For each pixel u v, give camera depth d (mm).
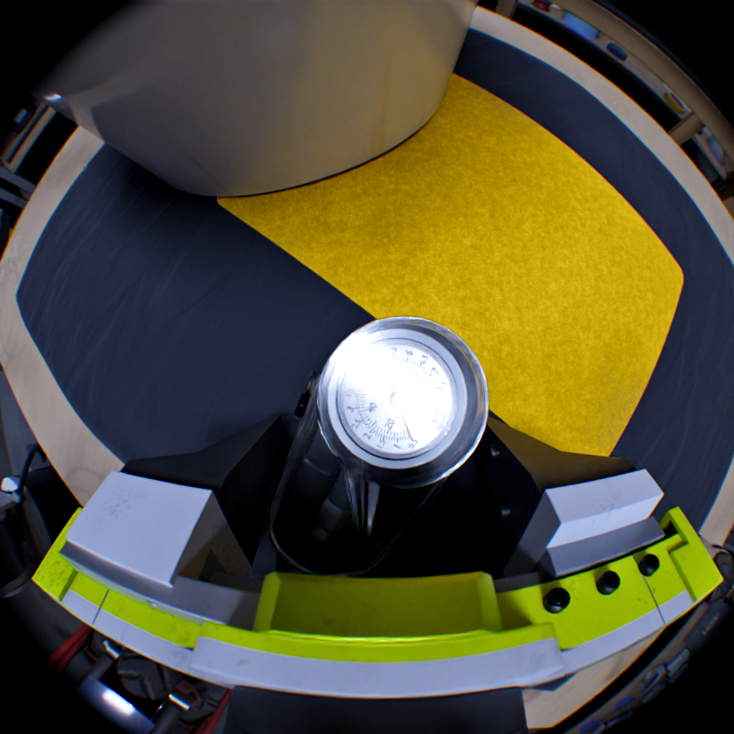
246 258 148
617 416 138
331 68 69
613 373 139
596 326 139
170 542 53
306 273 147
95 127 65
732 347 139
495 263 141
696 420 140
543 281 140
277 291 147
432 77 97
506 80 146
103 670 294
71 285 151
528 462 81
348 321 146
